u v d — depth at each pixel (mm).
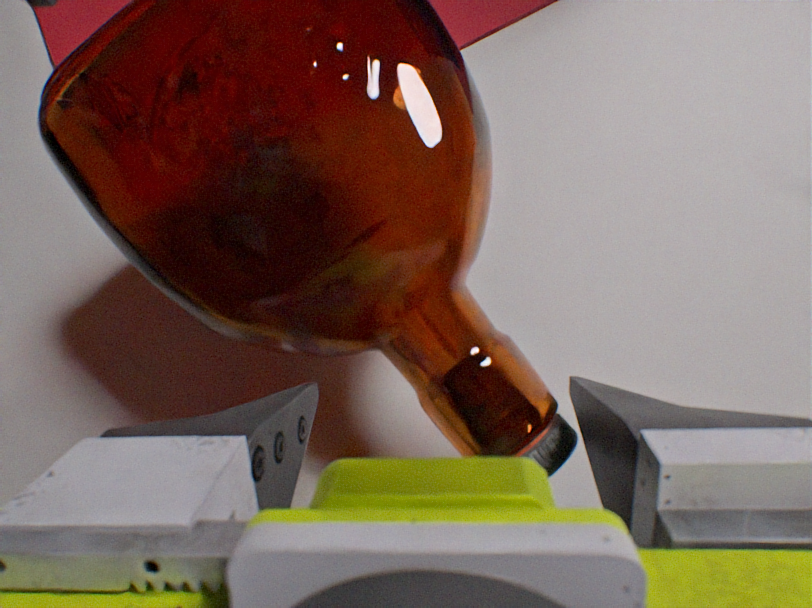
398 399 229
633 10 230
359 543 69
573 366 220
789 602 80
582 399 153
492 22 235
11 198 268
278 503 135
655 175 222
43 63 273
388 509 75
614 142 226
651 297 218
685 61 225
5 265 265
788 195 214
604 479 133
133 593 90
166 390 246
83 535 91
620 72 228
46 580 89
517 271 227
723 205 217
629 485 114
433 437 225
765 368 209
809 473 95
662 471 97
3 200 269
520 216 229
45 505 97
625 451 116
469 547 67
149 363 248
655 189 222
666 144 223
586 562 66
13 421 256
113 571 87
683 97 223
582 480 215
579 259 223
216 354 244
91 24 267
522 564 66
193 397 243
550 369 221
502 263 228
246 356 241
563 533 68
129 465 107
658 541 100
